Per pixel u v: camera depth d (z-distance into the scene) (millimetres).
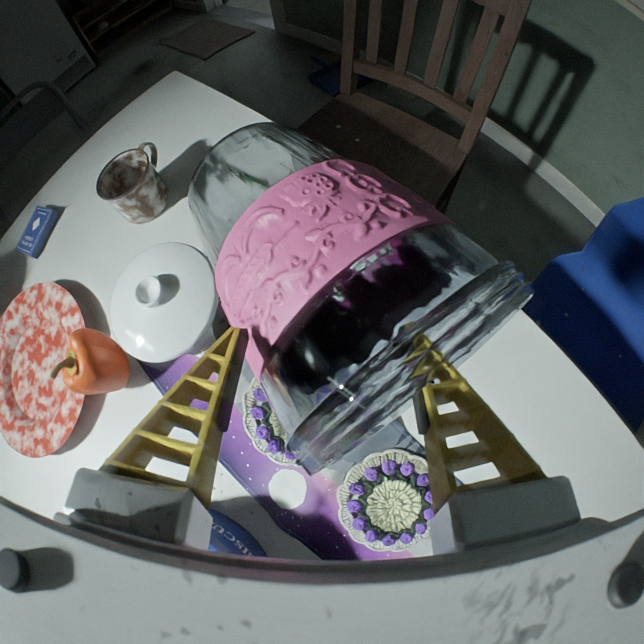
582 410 356
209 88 534
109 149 517
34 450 364
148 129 519
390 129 808
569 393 363
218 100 521
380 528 340
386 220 91
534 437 355
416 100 1403
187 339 340
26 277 463
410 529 336
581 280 661
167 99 538
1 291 463
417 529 333
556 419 357
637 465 324
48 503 365
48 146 1574
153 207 444
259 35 1645
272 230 99
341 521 344
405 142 794
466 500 53
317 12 1336
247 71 1538
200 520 57
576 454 343
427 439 74
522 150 1236
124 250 454
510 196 1243
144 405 396
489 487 58
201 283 351
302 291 89
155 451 70
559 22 632
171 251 364
